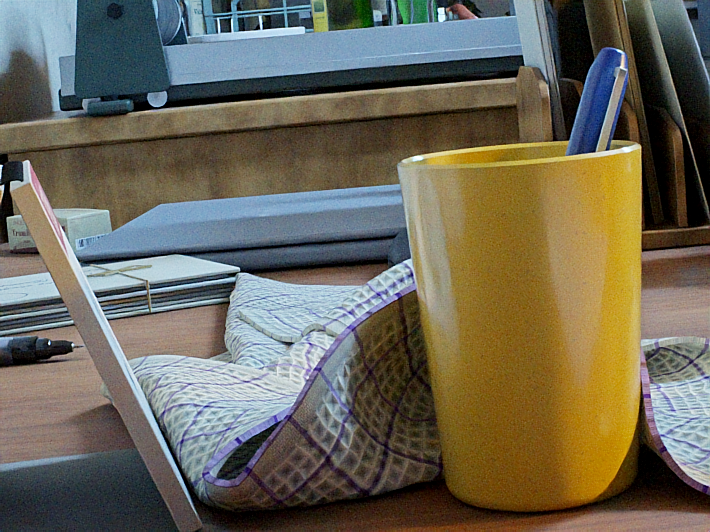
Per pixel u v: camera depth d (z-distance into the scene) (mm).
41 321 928
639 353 501
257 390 623
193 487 536
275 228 1136
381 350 539
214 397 581
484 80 1518
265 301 885
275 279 1053
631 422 496
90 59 1497
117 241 1143
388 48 1521
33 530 512
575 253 473
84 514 527
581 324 478
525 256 472
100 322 483
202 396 582
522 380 479
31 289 958
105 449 623
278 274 1075
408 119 1512
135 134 1494
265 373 643
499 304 476
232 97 1707
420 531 484
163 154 1508
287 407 542
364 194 1335
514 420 482
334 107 1496
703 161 1082
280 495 506
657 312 813
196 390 589
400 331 543
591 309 478
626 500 496
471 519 491
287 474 503
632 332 492
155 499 539
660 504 488
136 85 1501
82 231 1312
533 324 475
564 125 1060
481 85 1498
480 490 493
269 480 501
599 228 476
